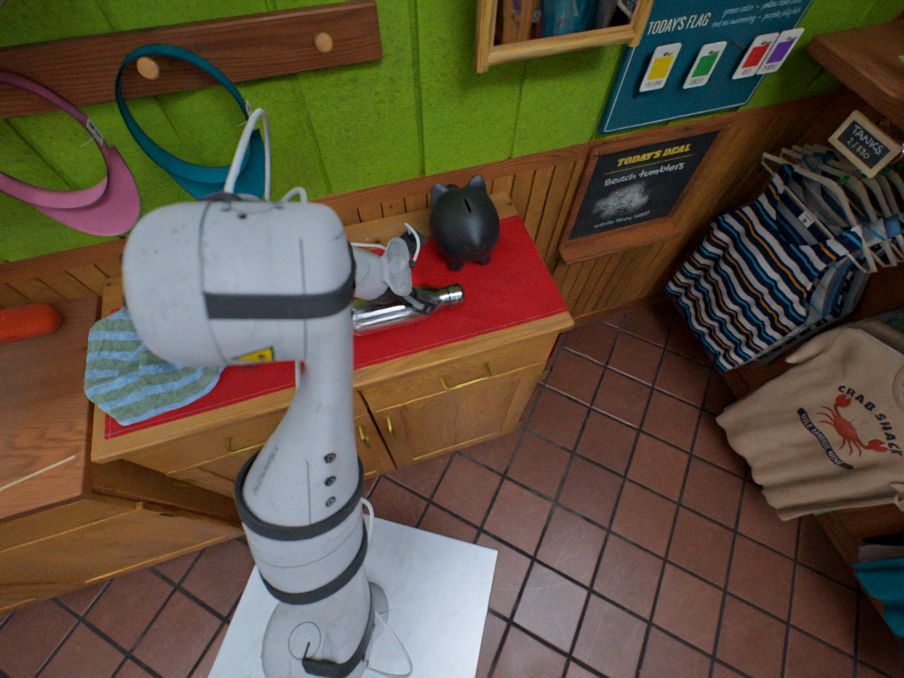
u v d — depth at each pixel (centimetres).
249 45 62.0
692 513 155.8
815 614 141.7
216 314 20.7
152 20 57.8
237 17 59.7
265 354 23.3
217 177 72.7
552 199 114.7
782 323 122.8
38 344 87.4
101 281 91.5
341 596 37.1
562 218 123.2
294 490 29.3
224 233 21.0
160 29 57.8
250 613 71.7
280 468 29.6
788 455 134.1
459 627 71.4
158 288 19.9
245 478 34.6
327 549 32.8
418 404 102.3
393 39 69.1
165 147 72.3
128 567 132.3
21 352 86.5
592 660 134.5
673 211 135.3
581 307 178.7
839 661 135.8
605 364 183.7
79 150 68.6
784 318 121.7
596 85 88.6
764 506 157.5
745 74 93.1
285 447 29.5
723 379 181.5
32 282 86.4
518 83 83.4
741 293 133.4
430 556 76.3
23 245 79.2
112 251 86.1
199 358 22.4
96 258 86.4
